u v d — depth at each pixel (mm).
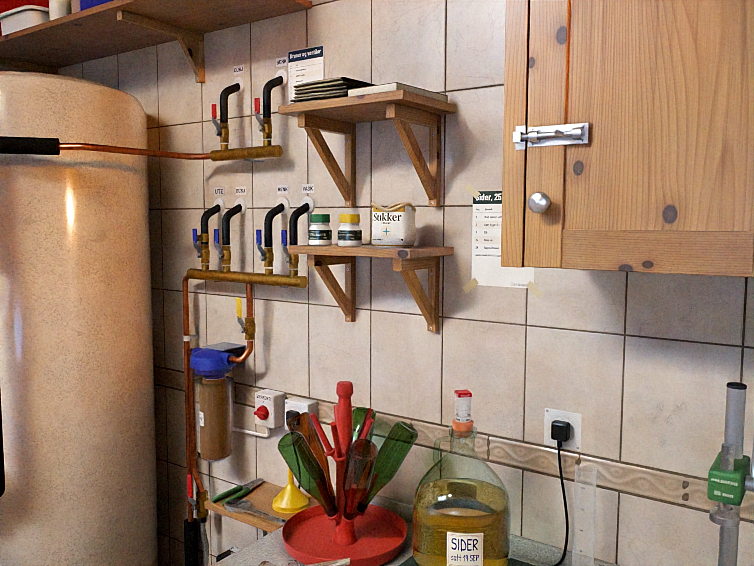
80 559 1824
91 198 1779
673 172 998
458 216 1518
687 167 987
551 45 1084
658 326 1285
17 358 1721
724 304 1216
